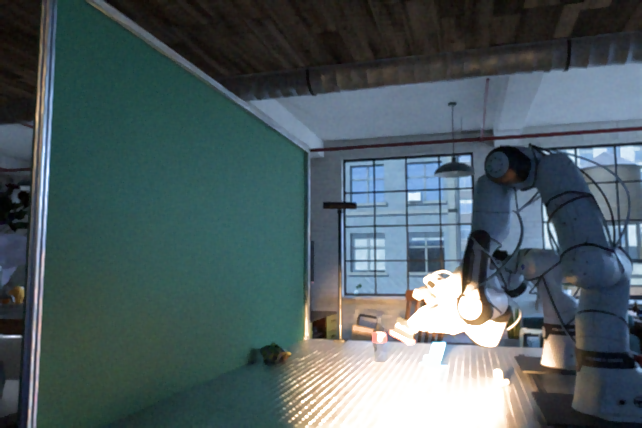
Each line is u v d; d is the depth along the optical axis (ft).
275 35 9.557
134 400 4.212
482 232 4.645
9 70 11.227
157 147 4.628
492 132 25.086
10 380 5.152
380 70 13.027
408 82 13.120
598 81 18.546
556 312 5.722
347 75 13.277
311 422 3.951
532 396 4.737
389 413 4.192
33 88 12.350
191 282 5.122
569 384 5.219
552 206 4.200
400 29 9.320
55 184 3.473
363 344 7.931
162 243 4.660
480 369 5.987
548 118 23.164
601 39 11.618
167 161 4.776
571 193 4.108
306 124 24.102
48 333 3.379
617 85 18.957
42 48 3.370
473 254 4.642
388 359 6.640
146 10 8.624
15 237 6.611
